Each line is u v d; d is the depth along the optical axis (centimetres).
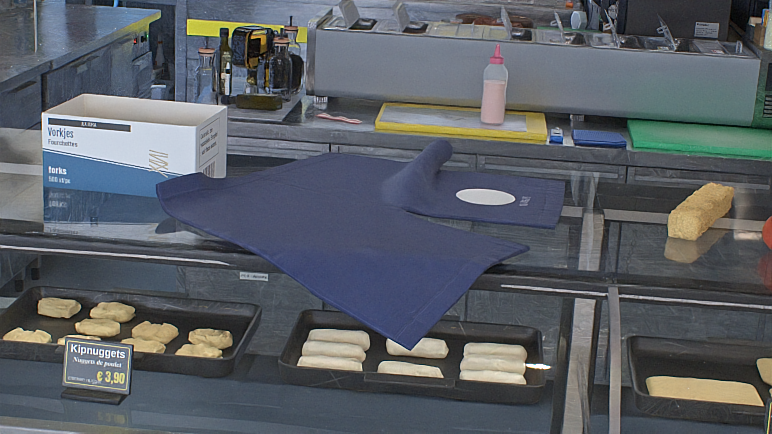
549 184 142.9
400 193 131.9
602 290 115.8
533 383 135.5
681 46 453.1
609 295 114.0
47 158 132.3
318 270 114.4
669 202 144.6
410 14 743.4
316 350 137.6
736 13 607.3
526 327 146.3
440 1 734.0
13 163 150.9
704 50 429.5
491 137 403.5
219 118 136.6
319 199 132.1
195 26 755.9
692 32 463.1
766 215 144.0
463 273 114.1
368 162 148.2
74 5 638.7
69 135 131.2
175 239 121.1
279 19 751.4
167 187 127.2
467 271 114.3
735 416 129.1
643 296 115.5
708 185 137.8
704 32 462.6
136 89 623.0
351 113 426.9
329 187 136.8
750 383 138.9
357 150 409.4
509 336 146.5
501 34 443.9
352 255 115.7
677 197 145.5
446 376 136.3
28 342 134.2
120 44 582.1
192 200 128.0
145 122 129.6
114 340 141.0
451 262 115.1
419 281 113.6
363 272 114.3
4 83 449.5
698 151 399.6
